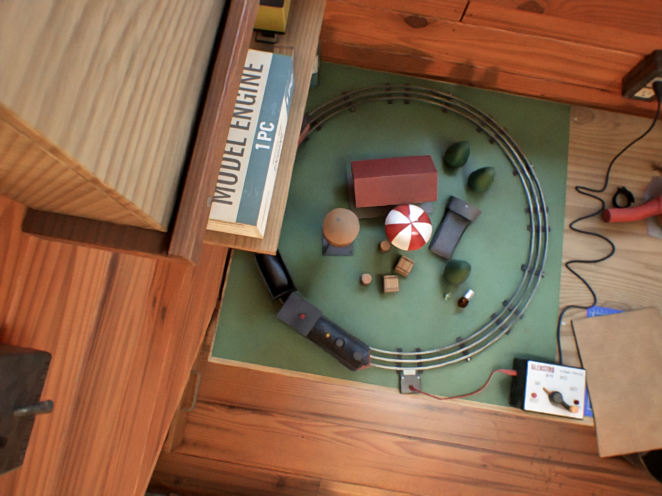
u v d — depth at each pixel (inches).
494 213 43.24
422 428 66.76
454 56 42.35
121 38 9.03
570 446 66.87
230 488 64.27
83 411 19.36
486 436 66.80
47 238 13.97
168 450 57.75
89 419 20.04
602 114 45.78
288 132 27.79
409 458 65.86
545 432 67.17
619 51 38.11
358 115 44.84
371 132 44.51
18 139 7.51
